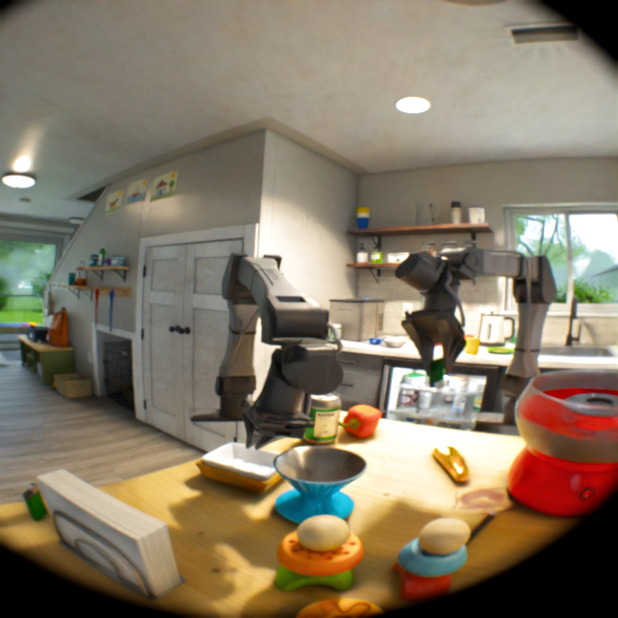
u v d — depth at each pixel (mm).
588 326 1658
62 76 1181
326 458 448
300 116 1749
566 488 279
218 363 2023
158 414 2369
